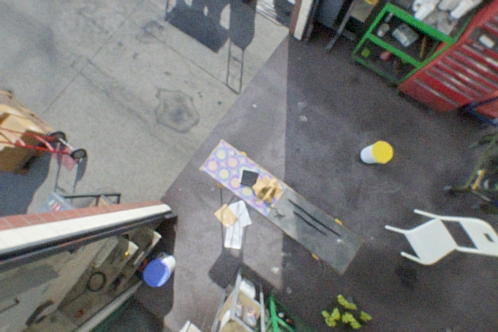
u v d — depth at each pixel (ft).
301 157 8.295
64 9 9.742
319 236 5.500
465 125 8.231
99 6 9.693
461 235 7.647
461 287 7.396
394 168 8.093
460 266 7.496
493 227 7.645
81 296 5.081
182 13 9.468
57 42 9.497
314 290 7.565
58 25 9.627
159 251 7.975
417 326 7.270
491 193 6.638
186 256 7.910
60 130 8.860
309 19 8.043
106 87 9.072
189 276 7.801
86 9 9.696
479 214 7.729
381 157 7.353
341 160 8.217
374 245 7.711
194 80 8.961
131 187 8.381
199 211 8.138
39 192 8.497
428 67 6.643
